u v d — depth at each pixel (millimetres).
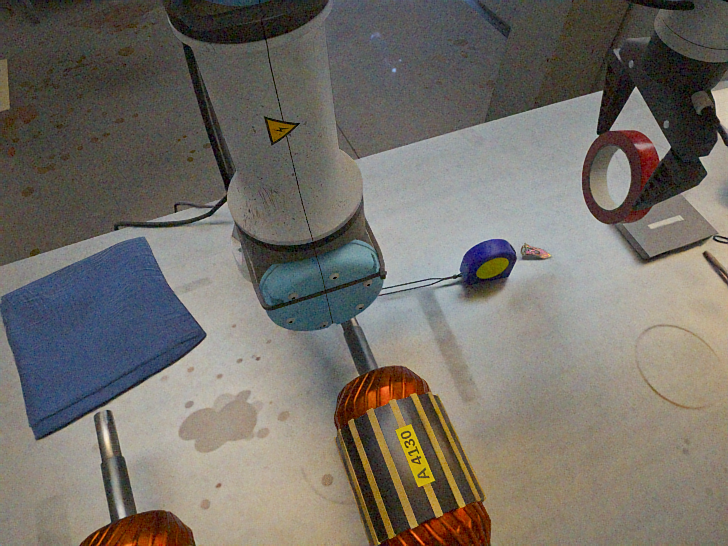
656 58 326
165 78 2162
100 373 456
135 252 528
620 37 1534
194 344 480
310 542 385
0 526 381
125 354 469
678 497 410
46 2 2565
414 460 318
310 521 394
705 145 330
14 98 2061
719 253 572
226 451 424
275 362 475
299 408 449
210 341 486
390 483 316
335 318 364
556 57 1491
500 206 605
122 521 303
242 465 418
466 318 510
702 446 437
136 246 535
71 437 426
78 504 394
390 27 2470
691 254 570
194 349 480
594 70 1620
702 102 320
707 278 550
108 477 339
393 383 355
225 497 402
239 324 498
